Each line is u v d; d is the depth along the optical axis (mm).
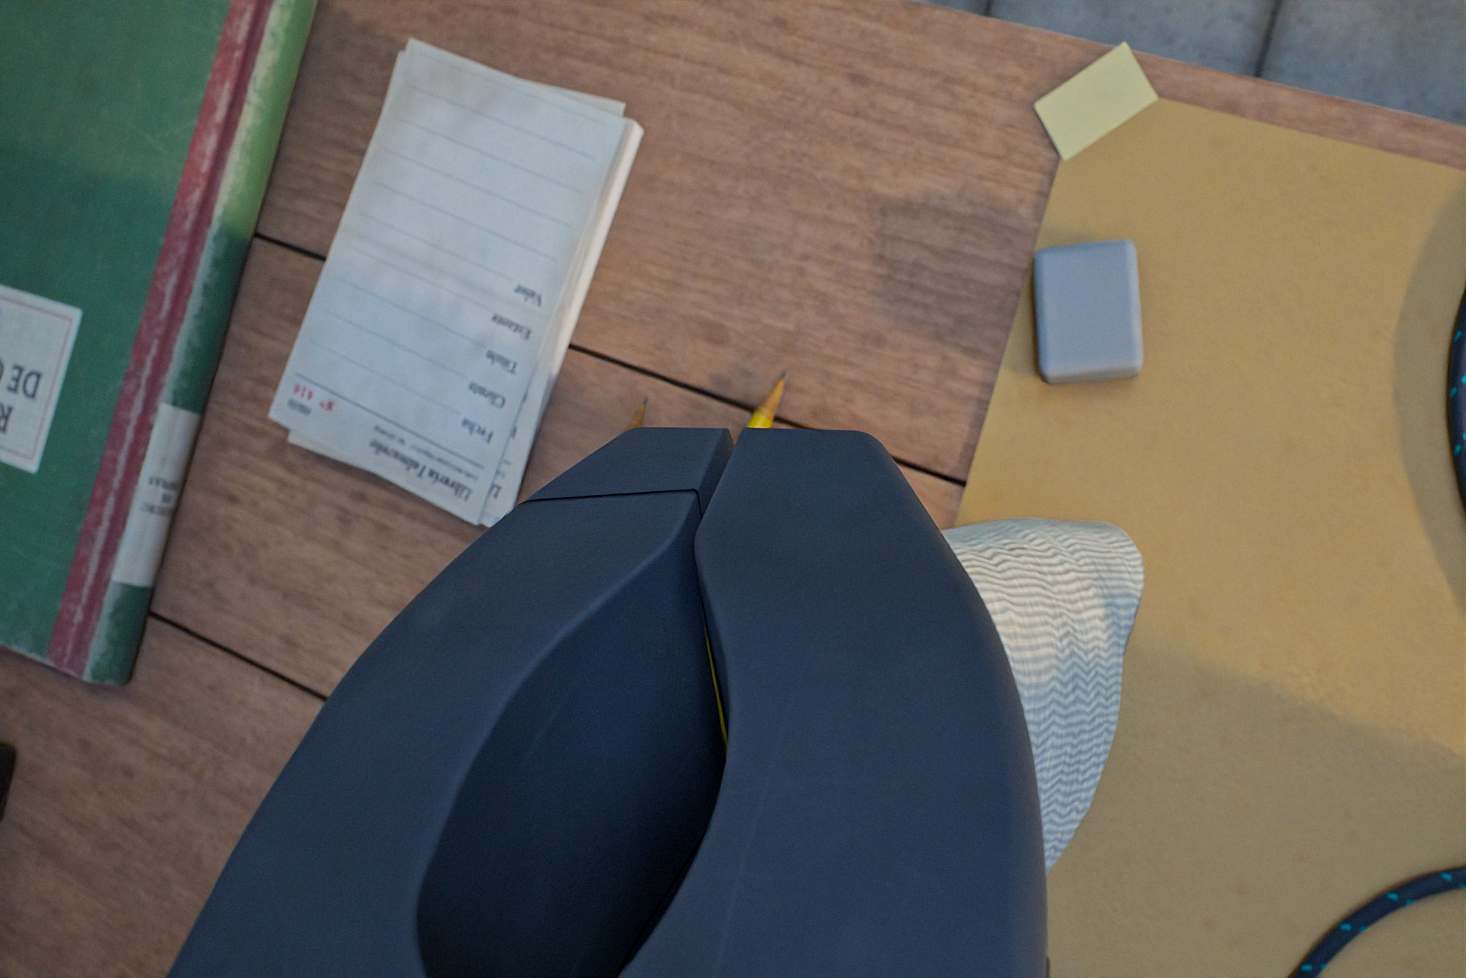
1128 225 447
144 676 542
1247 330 430
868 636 108
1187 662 422
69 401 542
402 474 505
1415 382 413
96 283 546
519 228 505
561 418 501
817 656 106
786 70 494
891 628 108
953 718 99
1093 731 267
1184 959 410
